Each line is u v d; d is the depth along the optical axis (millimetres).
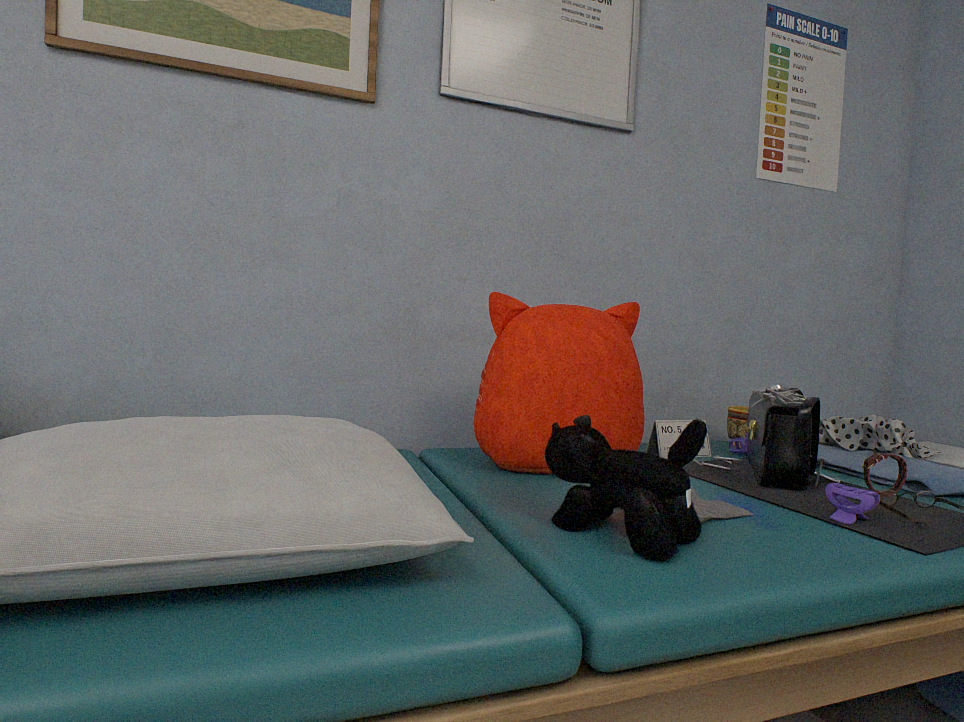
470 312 1160
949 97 1475
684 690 554
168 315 975
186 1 949
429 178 1114
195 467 479
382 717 415
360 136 1065
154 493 441
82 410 941
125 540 415
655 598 504
